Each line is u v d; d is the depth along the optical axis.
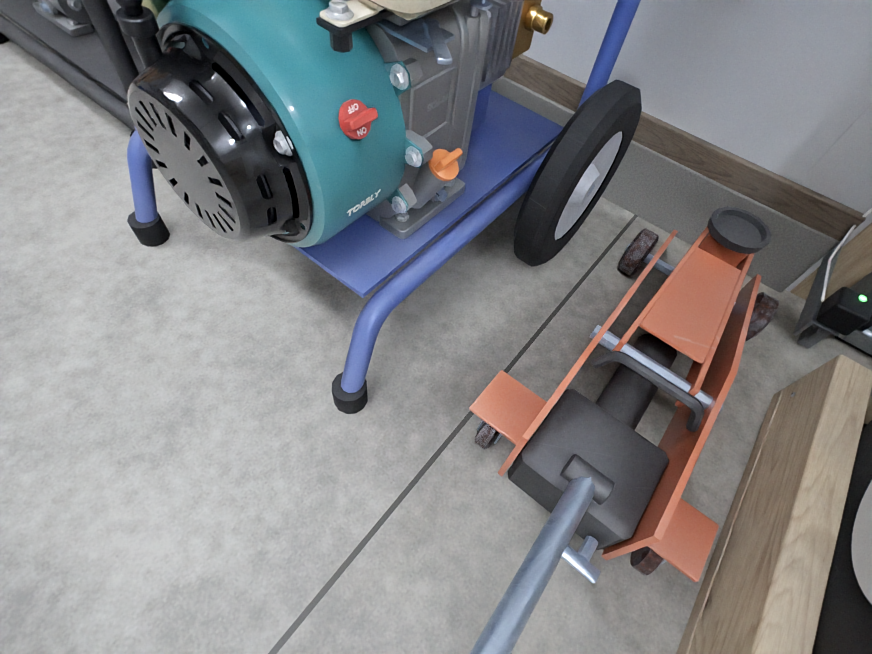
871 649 0.319
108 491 0.460
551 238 0.603
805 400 0.525
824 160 0.596
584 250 0.727
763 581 0.389
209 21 0.294
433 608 0.433
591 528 0.423
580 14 0.666
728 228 0.594
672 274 0.541
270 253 0.654
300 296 0.618
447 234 0.504
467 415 0.547
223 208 0.358
